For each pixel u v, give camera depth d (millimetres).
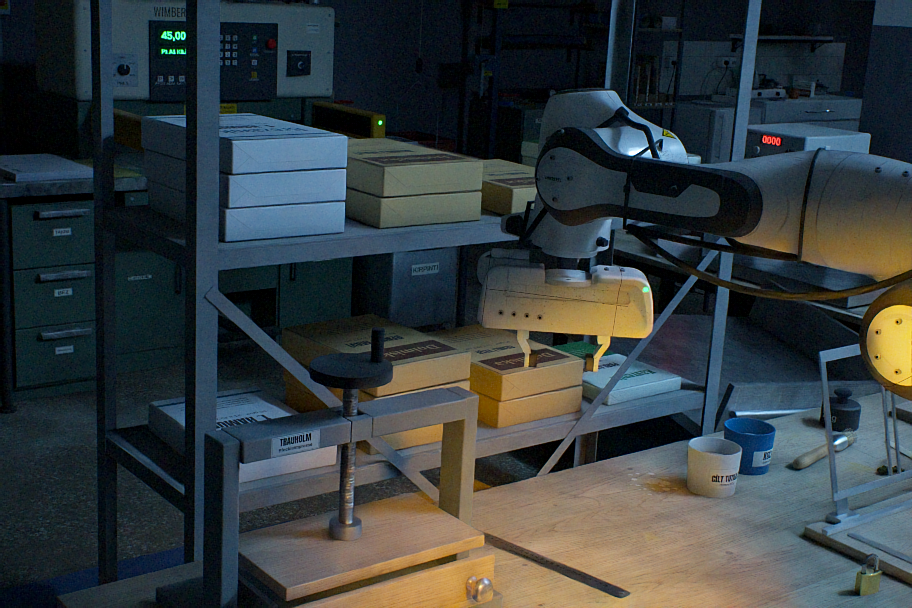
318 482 2184
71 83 5539
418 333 2480
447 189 2255
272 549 1732
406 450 2321
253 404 2354
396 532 1804
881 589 2006
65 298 5245
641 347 2584
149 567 3898
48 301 5205
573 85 9715
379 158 2246
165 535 4146
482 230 2274
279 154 2042
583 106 1425
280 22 6001
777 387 3048
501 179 2432
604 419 2574
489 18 9103
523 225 1494
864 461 2541
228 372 5785
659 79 10241
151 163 2204
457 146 9190
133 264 5598
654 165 1268
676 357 3400
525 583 1956
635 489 2337
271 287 6060
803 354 3760
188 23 1883
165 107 5794
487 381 2464
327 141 2094
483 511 2205
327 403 2150
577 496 2291
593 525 2175
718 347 2729
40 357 5239
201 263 1953
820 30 11275
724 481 2313
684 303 7466
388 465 2267
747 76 2590
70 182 5054
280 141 2039
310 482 2174
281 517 4324
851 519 2194
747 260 4160
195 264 1951
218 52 1892
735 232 1231
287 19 6019
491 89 8808
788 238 1222
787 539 2165
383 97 8721
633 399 2663
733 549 2114
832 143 4190
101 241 2222
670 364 3337
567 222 1352
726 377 3380
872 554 1977
